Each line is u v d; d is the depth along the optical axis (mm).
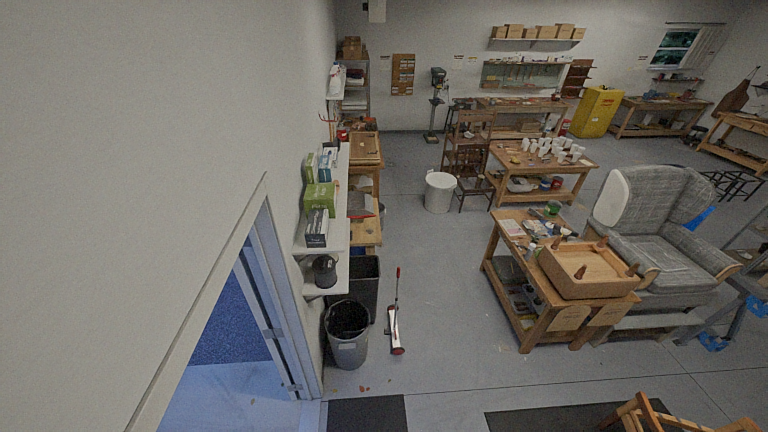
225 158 774
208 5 709
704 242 2284
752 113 5746
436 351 2574
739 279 2424
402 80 6110
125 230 440
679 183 2352
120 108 437
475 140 4359
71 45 365
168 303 531
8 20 300
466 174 4410
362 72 5503
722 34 6068
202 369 2421
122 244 434
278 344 1817
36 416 314
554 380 2388
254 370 2420
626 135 6708
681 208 2405
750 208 4503
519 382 2371
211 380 2352
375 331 2723
